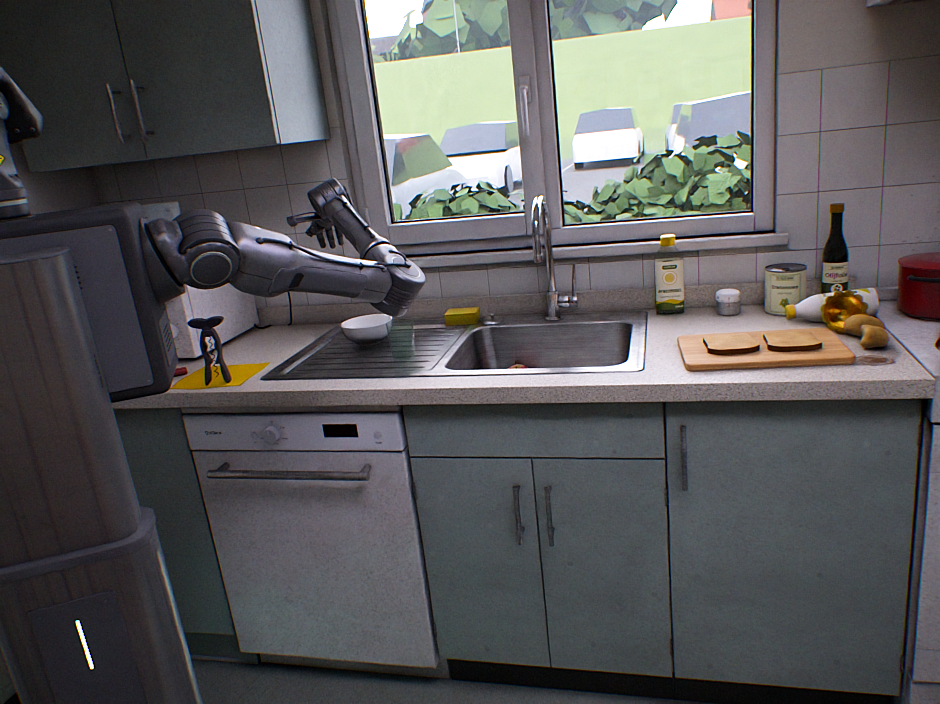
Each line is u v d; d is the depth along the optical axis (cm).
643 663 178.9
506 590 181.8
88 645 108.9
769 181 195.2
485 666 199.7
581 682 193.7
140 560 108.9
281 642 203.8
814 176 188.9
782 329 177.3
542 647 184.6
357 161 220.6
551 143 205.5
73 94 195.4
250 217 230.8
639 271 207.1
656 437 159.9
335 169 219.1
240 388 179.8
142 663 112.3
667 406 157.1
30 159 204.9
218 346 181.6
